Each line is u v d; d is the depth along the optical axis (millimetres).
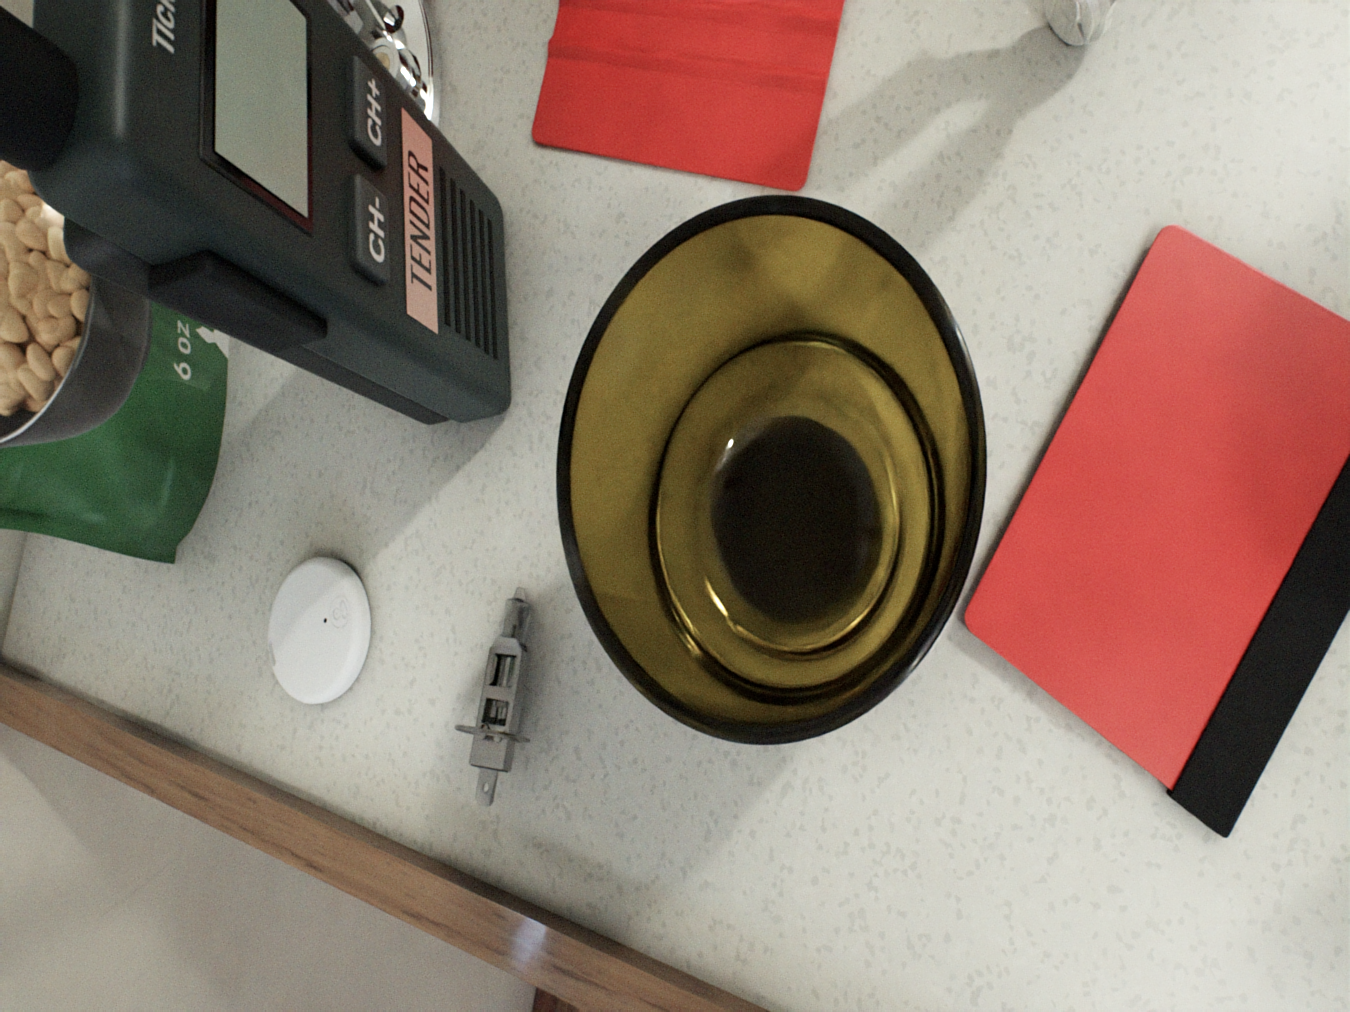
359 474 241
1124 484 172
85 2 109
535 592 218
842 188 203
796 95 208
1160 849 165
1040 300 185
